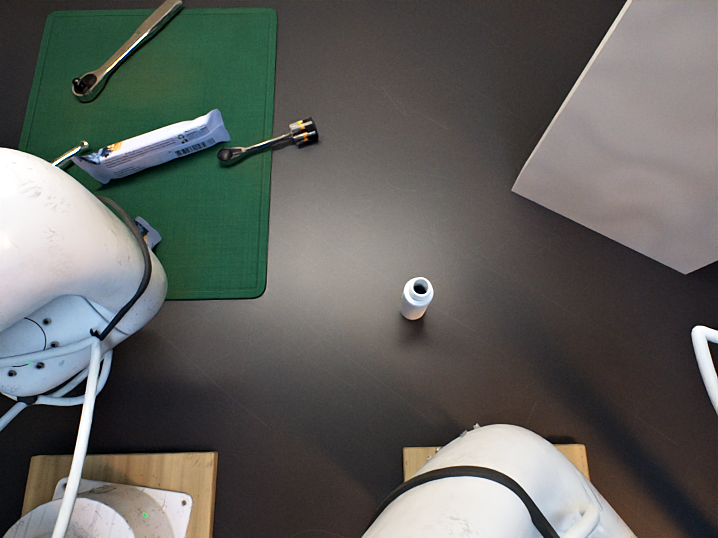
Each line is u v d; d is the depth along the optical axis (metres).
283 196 0.567
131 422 0.493
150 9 0.643
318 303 0.530
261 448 0.486
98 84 0.593
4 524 0.466
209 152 0.580
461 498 0.165
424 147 0.586
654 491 0.474
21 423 0.493
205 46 0.625
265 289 0.534
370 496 0.473
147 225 0.511
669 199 0.448
